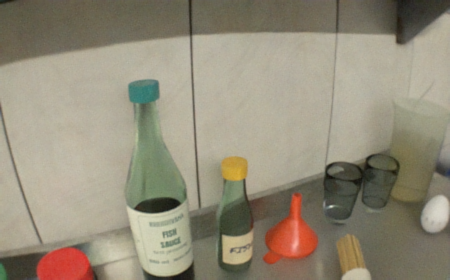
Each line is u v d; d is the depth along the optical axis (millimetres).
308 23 466
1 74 305
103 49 354
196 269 438
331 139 573
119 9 346
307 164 567
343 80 538
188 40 397
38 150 357
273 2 428
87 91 363
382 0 519
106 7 338
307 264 440
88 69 355
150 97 309
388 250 447
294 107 509
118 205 433
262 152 511
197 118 441
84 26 334
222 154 479
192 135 447
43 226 390
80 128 374
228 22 411
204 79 426
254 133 492
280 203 551
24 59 314
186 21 387
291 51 470
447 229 469
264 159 518
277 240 467
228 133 471
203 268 440
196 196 485
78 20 328
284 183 557
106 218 431
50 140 360
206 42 408
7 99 318
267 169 528
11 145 337
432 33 627
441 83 712
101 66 361
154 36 377
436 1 456
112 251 437
